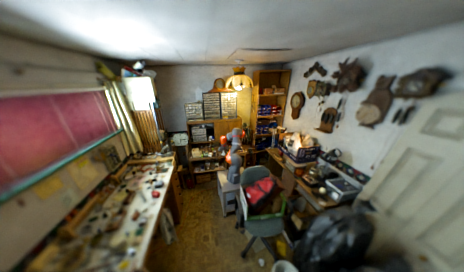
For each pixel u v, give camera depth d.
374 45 1.178
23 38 0.841
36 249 0.813
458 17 0.739
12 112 0.732
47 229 0.875
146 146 2.019
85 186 1.163
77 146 1.084
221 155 2.424
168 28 0.772
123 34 0.842
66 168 1.025
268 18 0.684
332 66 1.567
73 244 0.908
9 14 0.580
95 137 1.268
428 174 0.890
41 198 0.852
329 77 1.615
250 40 1.037
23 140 0.766
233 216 2.016
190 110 2.312
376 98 1.155
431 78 0.832
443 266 0.814
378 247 1.104
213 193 2.447
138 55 1.442
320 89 1.649
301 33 0.918
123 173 1.633
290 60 2.106
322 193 1.489
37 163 0.820
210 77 2.396
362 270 0.795
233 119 2.491
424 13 0.680
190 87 2.410
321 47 1.322
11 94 0.716
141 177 1.539
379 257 1.095
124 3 0.525
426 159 0.895
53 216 0.915
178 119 2.612
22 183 0.750
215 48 1.243
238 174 1.884
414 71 0.890
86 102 1.205
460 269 0.762
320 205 1.384
